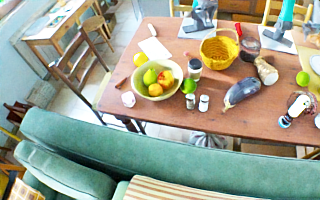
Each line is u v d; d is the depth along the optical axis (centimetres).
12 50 158.8
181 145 64.2
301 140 58.9
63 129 74.5
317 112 63.6
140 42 107.0
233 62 87.3
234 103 69.9
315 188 43.8
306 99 48.4
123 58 101.3
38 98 176.2
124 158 63.4
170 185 49.8
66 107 184.9
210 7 72.5
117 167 63.2
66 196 89.6
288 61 82.3
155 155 62.4
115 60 214.5
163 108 78.4
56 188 70.1
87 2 182.7
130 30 247.3
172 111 76.9
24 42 161.6
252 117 69.0
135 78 83.1
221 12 243.6
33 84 187.6
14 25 154.1
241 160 56.3
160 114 76.9
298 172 48.8
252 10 201.9
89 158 66.6
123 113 80.1
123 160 63.2
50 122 78.1
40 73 191.1
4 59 151.1
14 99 170.6
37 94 176.5
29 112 84.7
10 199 75.0
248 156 57.4
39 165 57.5
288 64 81.2
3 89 155.2
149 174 59.9
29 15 169.6
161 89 78.8
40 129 76.8
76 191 51.5
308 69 76.9
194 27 103.7
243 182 51.6
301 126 62.1
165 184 50.1
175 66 82.7
